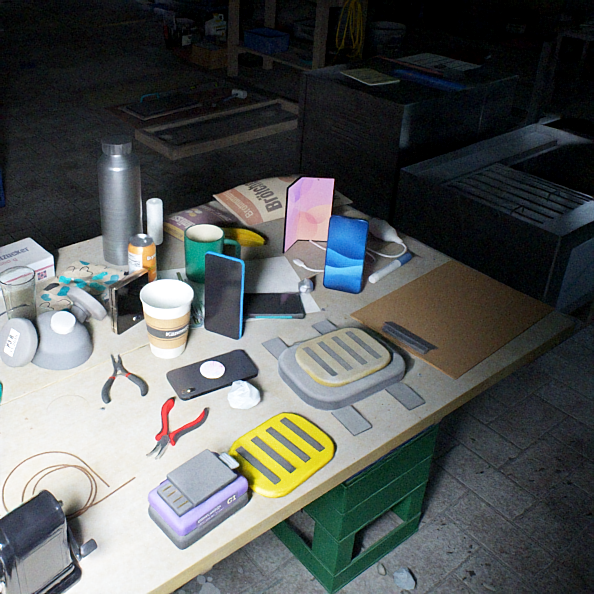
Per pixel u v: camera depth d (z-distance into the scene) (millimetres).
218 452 995
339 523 1481
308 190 1494
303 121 2999
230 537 870
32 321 1200
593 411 2121
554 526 1753
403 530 1687
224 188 3554
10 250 1408
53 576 792
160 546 858
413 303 1327
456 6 6897
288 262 1467
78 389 1112
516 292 1362
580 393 2193
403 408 1077
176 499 855
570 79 5372
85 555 795
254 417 1058
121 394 1102
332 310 1311
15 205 3368
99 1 8256
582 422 2079
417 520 1716
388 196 2701
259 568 1645
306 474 946
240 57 5775
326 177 1475
